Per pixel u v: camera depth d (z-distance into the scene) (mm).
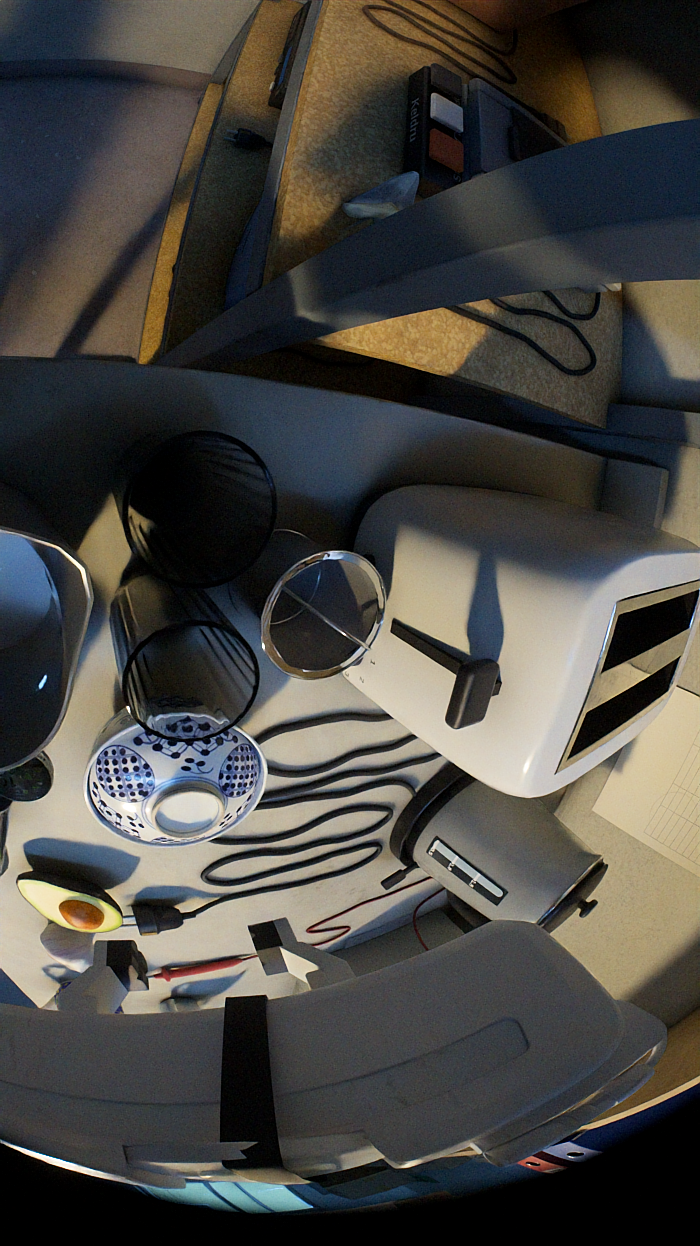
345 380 763
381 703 306
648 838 384
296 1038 62
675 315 403
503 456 404
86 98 767
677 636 269
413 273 155
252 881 382
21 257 854
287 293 252
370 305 204
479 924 404
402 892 525
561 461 447
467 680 199
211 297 637
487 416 656
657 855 363
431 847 418
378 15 244
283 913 427
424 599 267
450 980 77
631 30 253
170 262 925
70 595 175
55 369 237
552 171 94
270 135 598
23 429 236
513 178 107
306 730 371
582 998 53
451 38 281
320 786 386
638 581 208
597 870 326
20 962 282
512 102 269
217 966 394
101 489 265
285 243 279
